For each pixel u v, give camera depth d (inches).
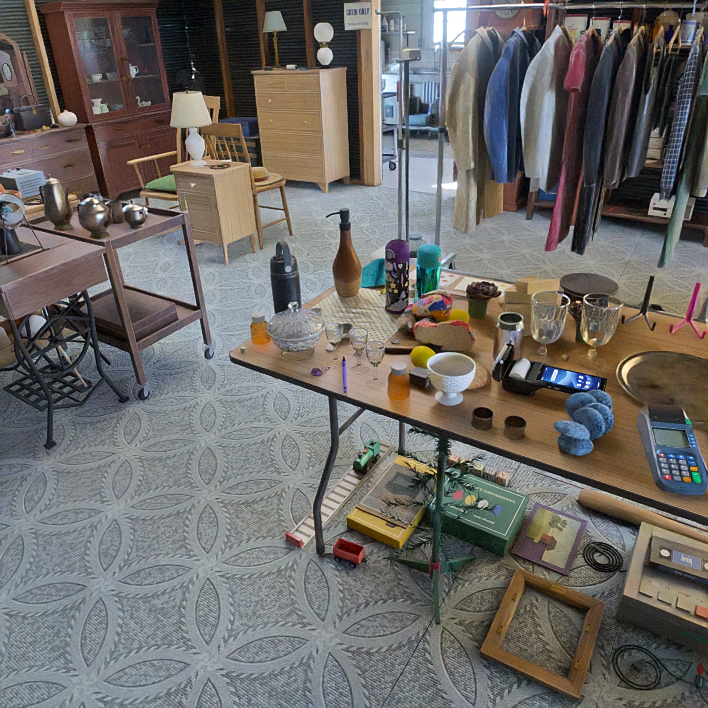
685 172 91.53
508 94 100.20
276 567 67.45
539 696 52.72
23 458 86.53
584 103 99.30
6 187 112.96
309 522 73.39
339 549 66.88
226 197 148.14
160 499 78.05
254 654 57.73
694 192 93.80
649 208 163.80
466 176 111.78
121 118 213.12
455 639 58.44
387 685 54.43
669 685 52.73
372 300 64.12
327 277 145.97
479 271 146.05
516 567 66.09
